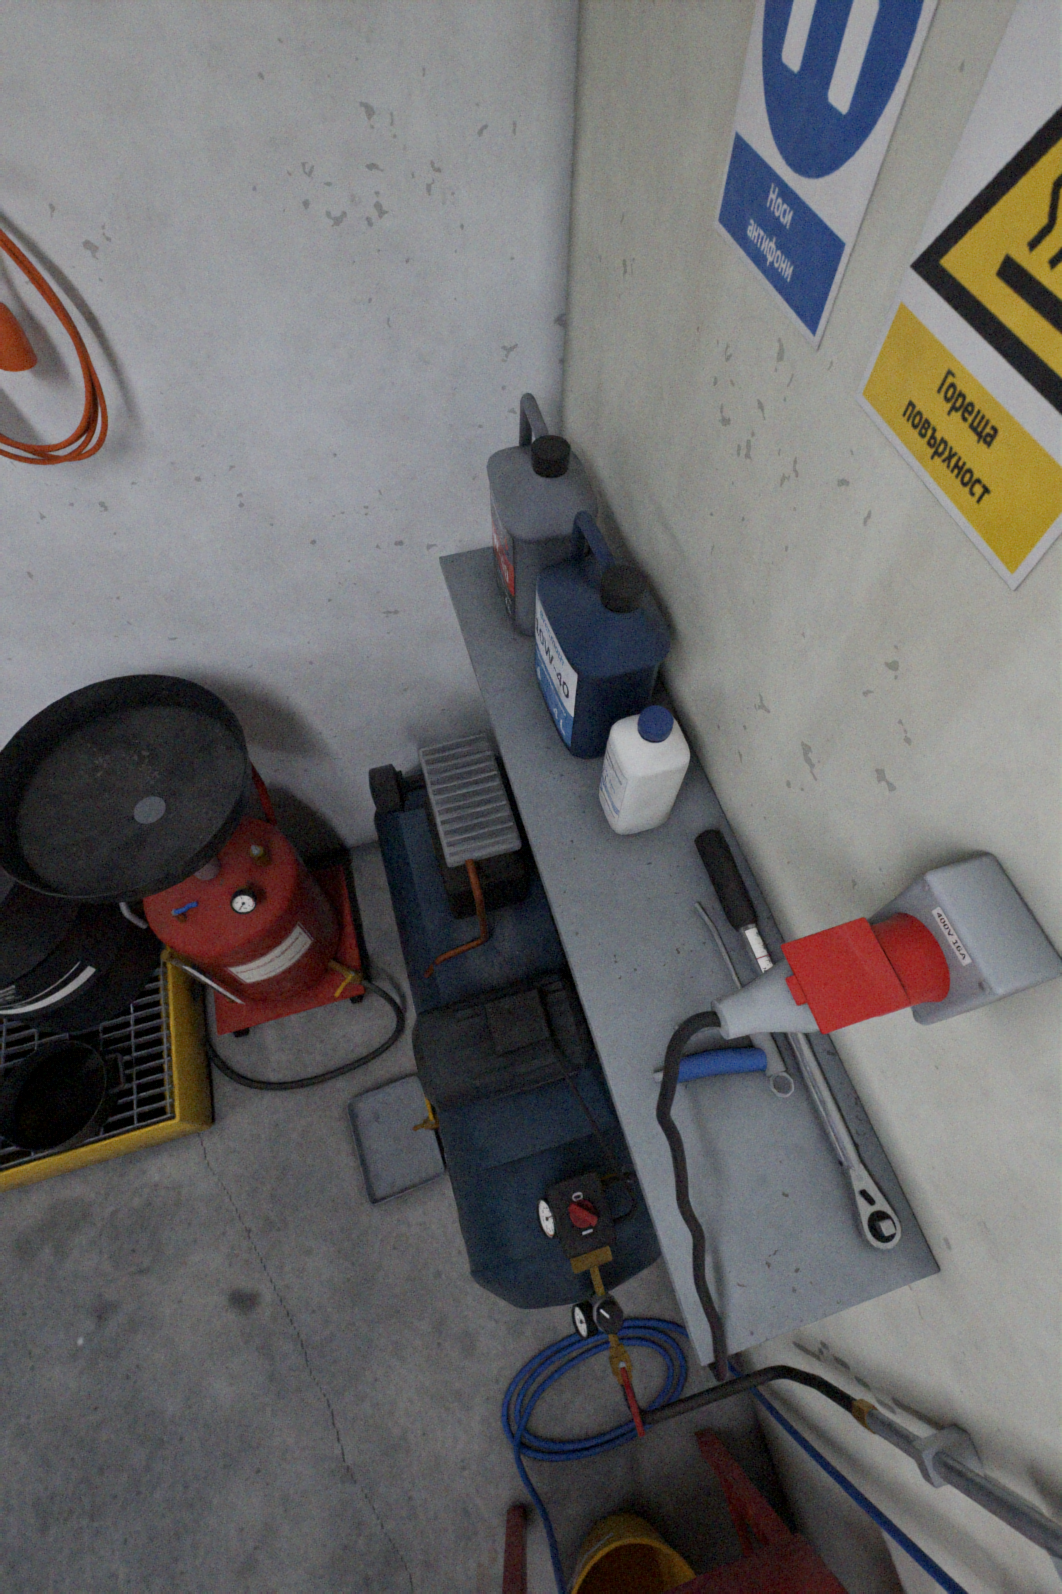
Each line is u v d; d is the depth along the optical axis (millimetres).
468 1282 1778
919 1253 733
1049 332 384
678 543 903
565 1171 1370
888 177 462
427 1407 1662
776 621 725
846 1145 761
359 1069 2010
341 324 1011
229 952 1567
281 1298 1756
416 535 1357
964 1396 746
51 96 747
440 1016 1328
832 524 602
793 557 668
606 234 882
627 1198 1372
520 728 1032
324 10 752
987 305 415
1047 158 363
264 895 1592
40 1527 1556
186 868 1177
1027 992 520
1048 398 394
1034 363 396
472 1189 1431
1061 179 359
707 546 829
